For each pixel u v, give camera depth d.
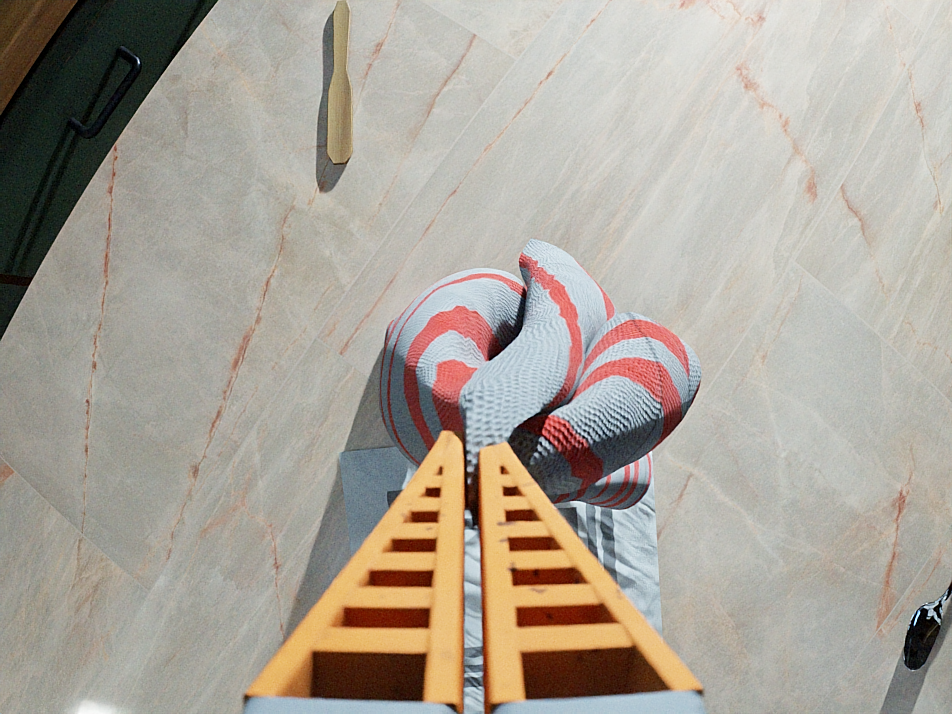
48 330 0.573
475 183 0.553
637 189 0.547
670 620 0.557
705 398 0.550
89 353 0.572
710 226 0.546
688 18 0.540
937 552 0.544
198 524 0.572
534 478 0.140
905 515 0.545
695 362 0.237
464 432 0.122
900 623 0.548
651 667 0.061
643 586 0.556
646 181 0.547
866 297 0.541
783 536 0.551
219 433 0.569
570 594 0.074
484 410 0.124
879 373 0.542
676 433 0.552
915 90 0.532
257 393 0.566
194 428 0.570
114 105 0.623
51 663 0.585
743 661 0.555
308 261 0.561
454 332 0.212
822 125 0.538
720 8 0.538
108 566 0.578
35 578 0.583
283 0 0.555
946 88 0.530
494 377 0.140
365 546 0.084
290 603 0.571
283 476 0.567
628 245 0.549
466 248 0.555
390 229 0.557
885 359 0.542
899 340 0.541
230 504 0.570
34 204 0.655
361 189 0.557
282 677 0.059
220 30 0.558
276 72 0.557
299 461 0.566
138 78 0.683
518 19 0.547
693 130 0.543
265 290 0.563
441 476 0.105
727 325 0.547
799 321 0.545
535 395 0.134
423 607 0.072
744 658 0.555
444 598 0.073
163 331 0.568
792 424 0.547
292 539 0.569
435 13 0.549
